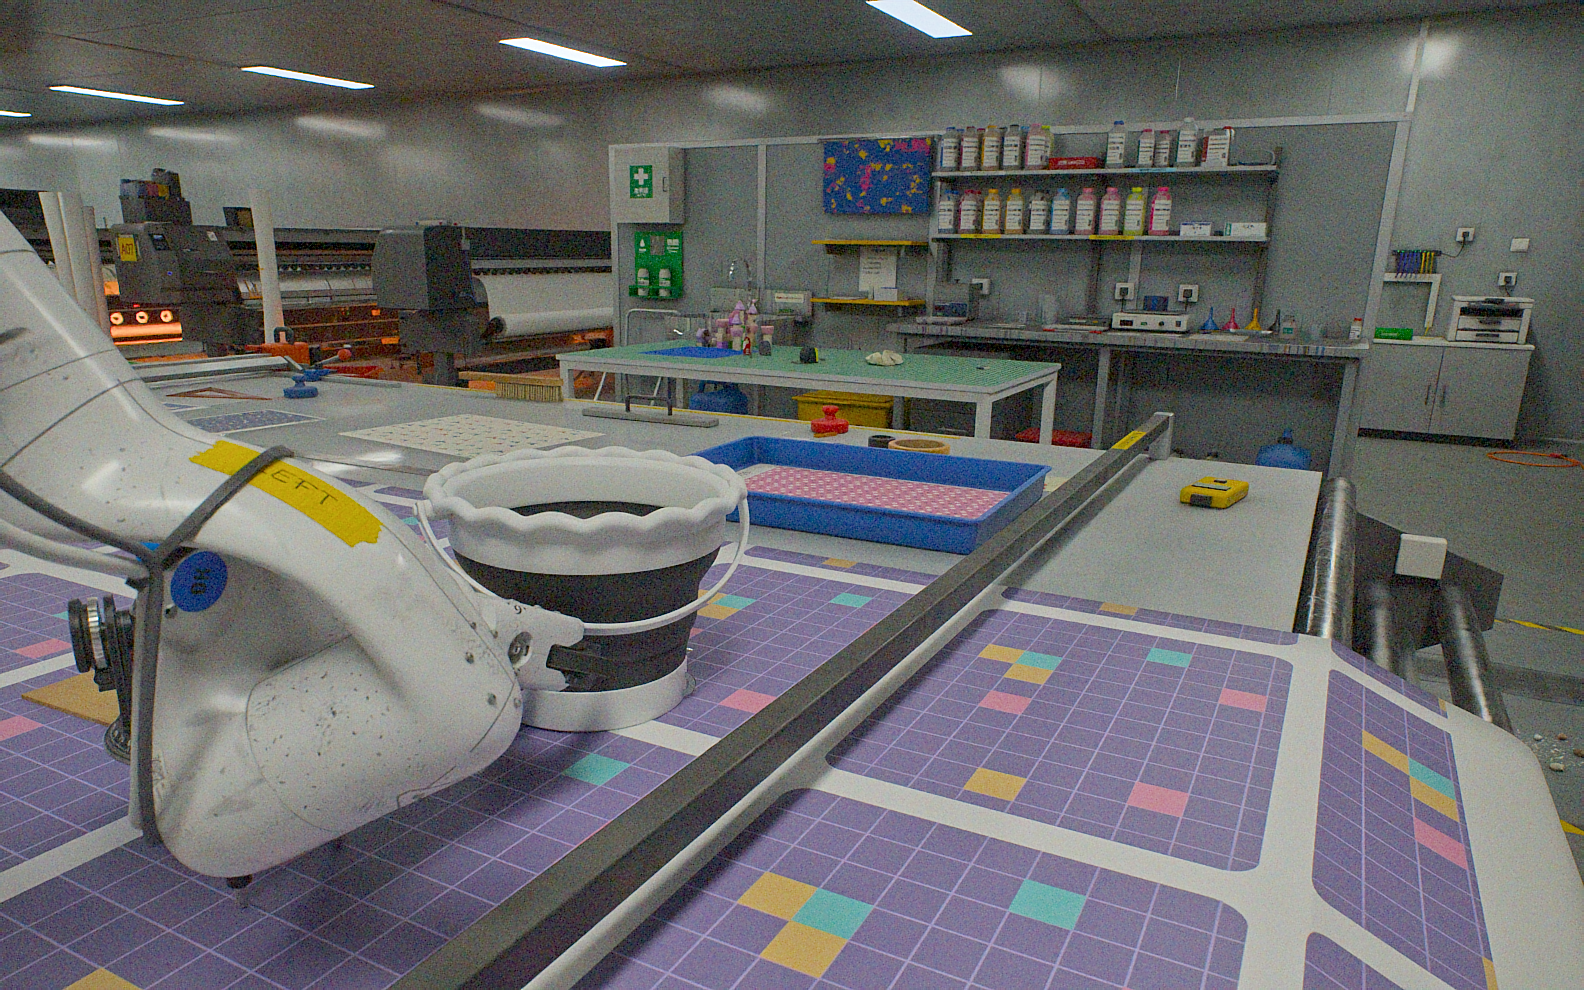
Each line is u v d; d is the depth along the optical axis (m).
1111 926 0.534
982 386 3.343
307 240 8.349
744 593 1.046
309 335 8.152
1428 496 5.130
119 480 0.332
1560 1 6.132
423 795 0.388
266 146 11.780
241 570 0.397
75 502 0.326
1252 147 4.621
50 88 10.249
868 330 5.709
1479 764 0.810
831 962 0.505
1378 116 4.369
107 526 0.327
